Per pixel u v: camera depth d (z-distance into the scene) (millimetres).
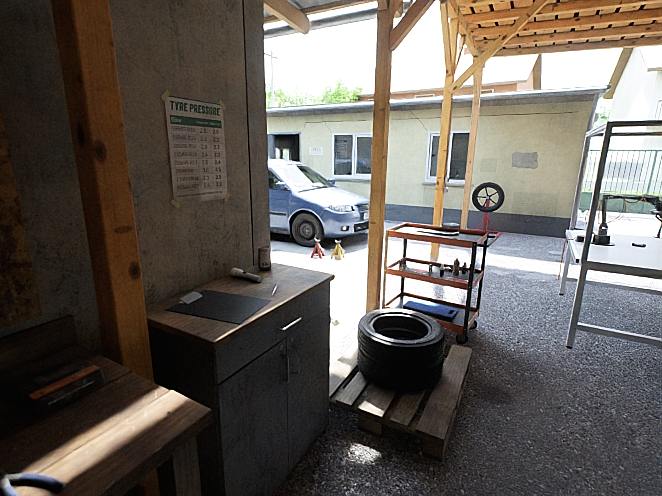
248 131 1792
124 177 1083
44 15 1026
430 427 1881
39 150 1057
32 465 728
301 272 1814
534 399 2333
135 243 1140
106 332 1166
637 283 4528
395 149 8317
